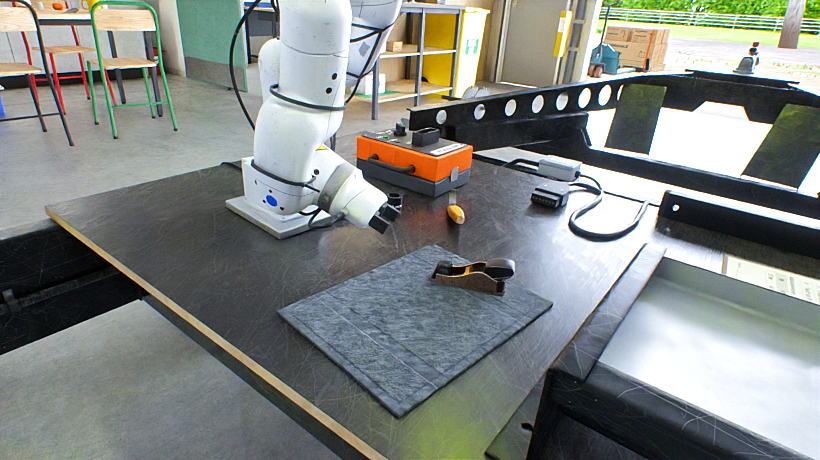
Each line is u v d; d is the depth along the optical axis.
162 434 1.102
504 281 0.642
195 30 4.961
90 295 0.881
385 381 0.491
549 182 1.021
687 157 3.508
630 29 8.324
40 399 1.174
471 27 4.838
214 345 0.804
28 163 2.657
